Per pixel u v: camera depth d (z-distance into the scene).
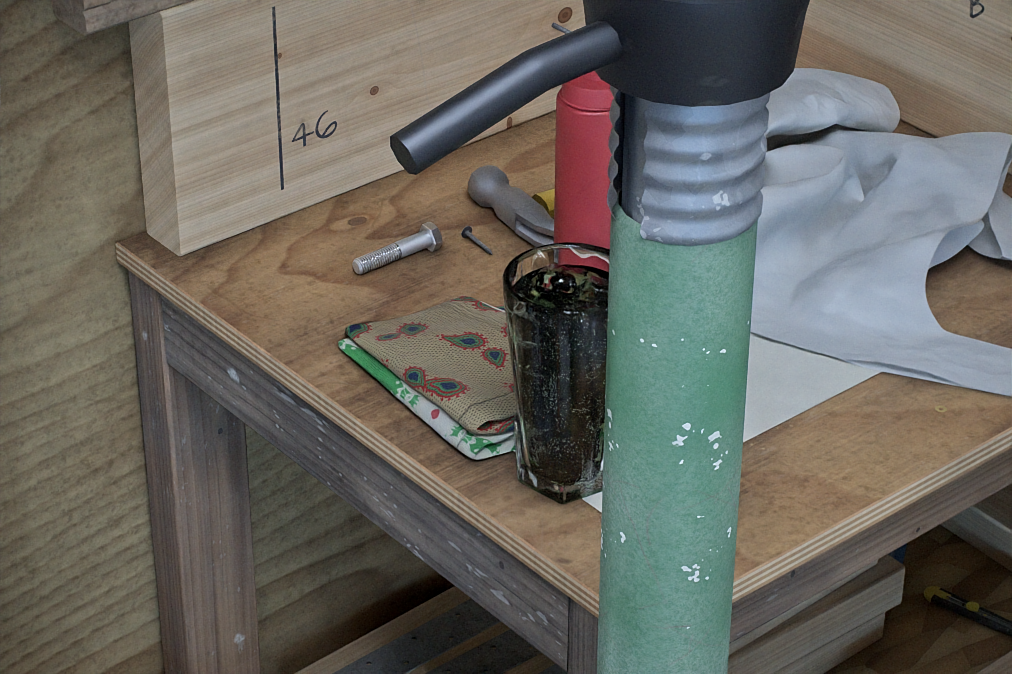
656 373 1.017
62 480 1.918
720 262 0.989
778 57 0.939
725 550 1.078
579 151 1.701
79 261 1.837
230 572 2.008
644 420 1.031
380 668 2.129
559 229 1.746
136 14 1.708
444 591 2.279
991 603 2.428
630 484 1.053
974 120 1.945
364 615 2.220
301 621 2.168
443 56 1.913
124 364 1.908
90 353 1.881
